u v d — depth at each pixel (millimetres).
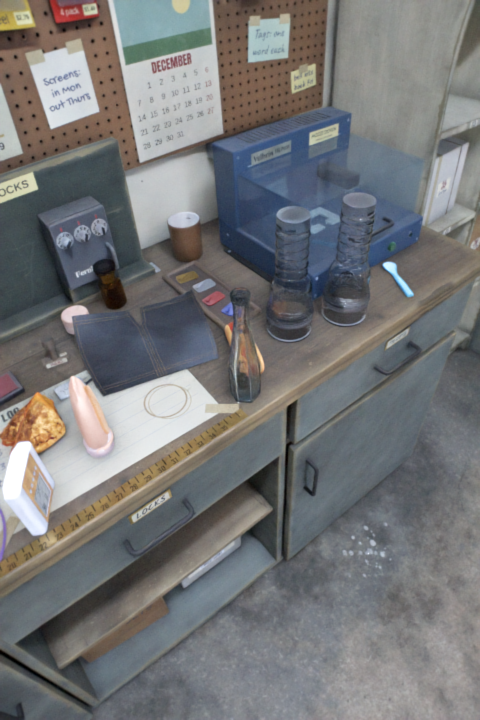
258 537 1474
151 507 777
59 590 745
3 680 790
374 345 958
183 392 855
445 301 1088
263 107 1189
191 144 1123
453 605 1408
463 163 1368
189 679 1313
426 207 1346
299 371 876
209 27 981
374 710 1231
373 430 1266
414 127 1147
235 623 1418
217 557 1413
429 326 1110
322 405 980
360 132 1289
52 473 748
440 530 1584
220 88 1085
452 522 1601
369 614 1411
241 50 1061
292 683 1291
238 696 1275
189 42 974
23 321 1000
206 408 825
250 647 1367
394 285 1047
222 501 1249
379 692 1259
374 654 1329
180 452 762
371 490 1707
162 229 1228
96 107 937
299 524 1308
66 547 680
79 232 932
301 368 882
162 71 976
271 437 914
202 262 1156
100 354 933
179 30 946
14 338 990
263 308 1016
